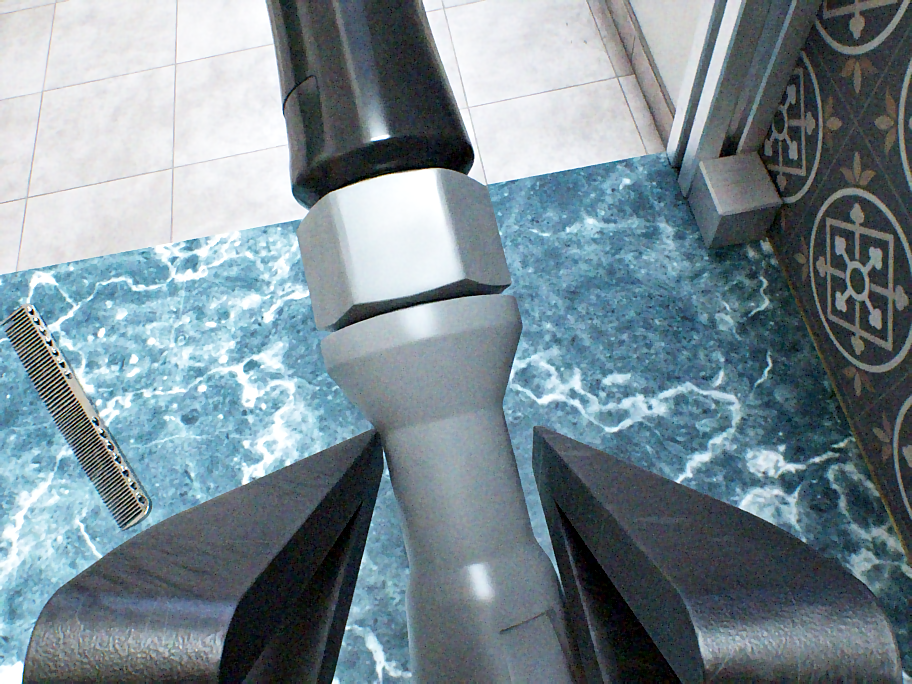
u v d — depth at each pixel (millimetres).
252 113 1605
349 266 124
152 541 84
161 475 393
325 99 128
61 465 402
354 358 124
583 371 395
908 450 318
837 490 352
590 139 1468
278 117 1591
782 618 68
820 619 68
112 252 1464
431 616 123
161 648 67
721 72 351
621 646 105
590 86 1535
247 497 100
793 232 388
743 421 372
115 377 425
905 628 321
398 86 128
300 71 132
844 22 308
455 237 125
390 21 132
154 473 394
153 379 421
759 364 386
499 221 447
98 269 464
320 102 129
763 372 384
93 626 68
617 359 396
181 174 1543
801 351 387
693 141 405
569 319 411
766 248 418
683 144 432
